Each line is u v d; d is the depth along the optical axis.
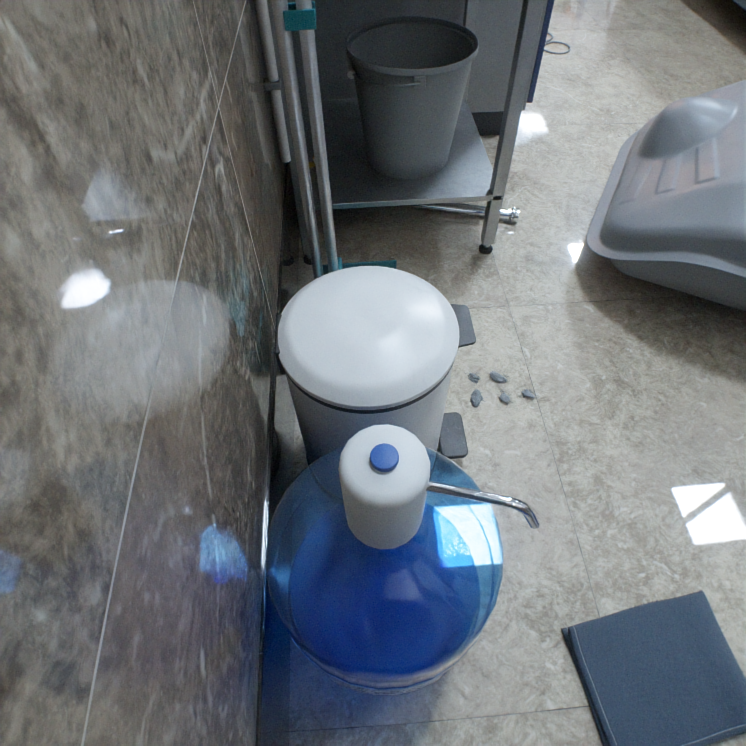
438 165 1.213
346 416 0.662
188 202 0.447
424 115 1.071
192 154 0.466
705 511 0.902
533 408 1.040
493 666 0.770
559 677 0.758
